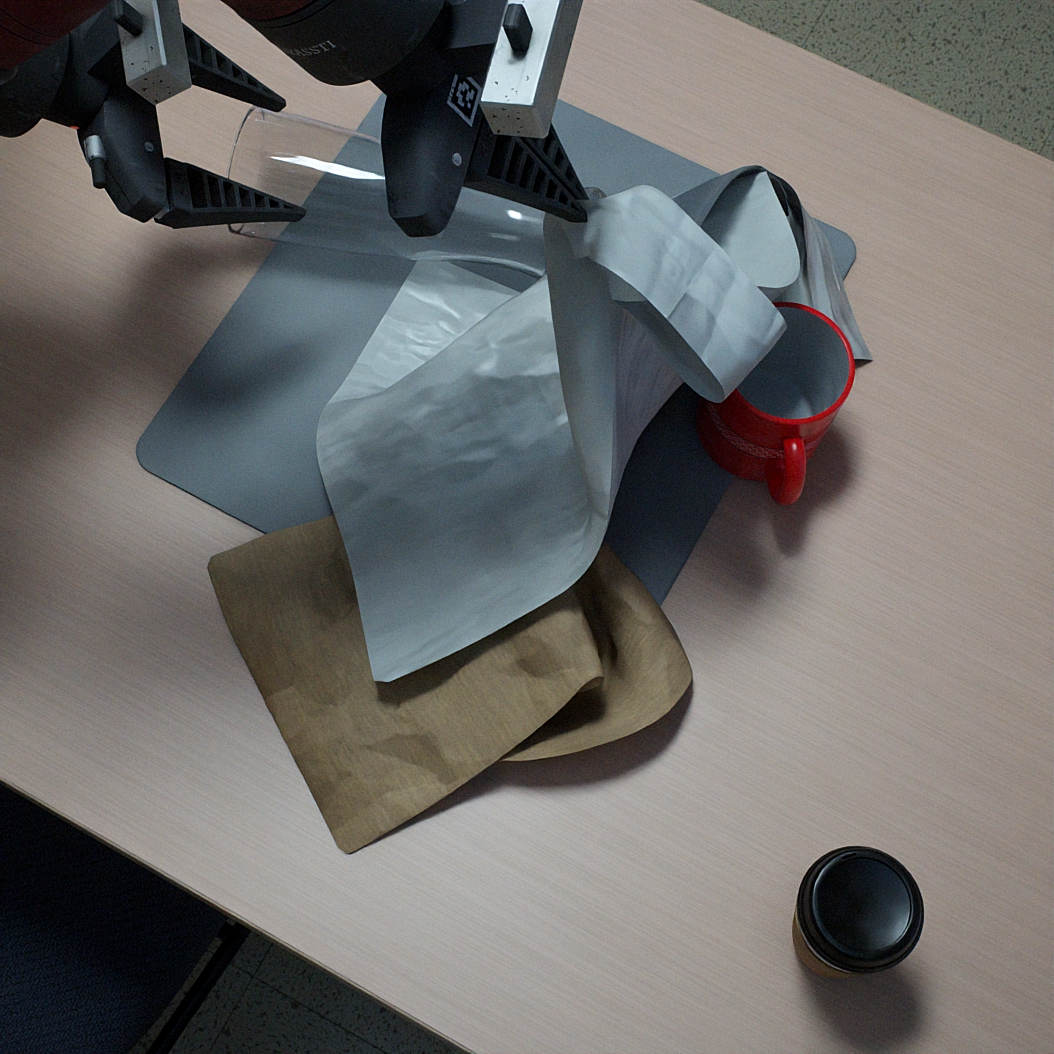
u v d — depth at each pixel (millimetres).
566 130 1244
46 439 1157
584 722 1054
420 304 1189
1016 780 1074
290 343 1181
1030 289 1200
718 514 1138
